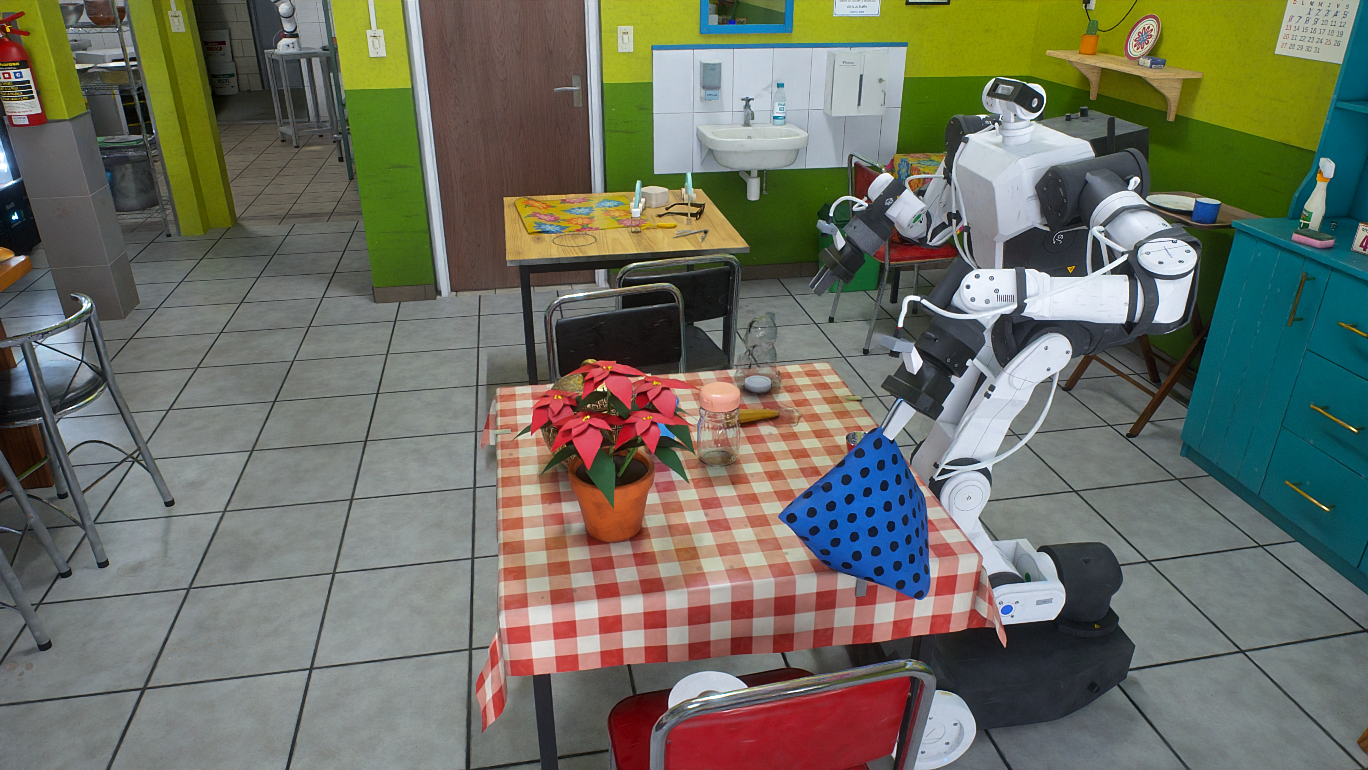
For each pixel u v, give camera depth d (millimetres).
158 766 2038
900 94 4708
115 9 5082
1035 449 3356
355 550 2775
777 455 1827
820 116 4677
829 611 1517
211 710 2191
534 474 1755
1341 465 2624
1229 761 2070
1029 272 1349
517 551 1535
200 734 2123
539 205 3474
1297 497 2789
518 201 3500
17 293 4758
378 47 4134
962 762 2071
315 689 2258
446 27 4240
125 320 4426
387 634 2441
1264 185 3344
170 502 2971
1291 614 2530
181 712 2183
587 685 2281
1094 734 2144
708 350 3016
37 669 2303
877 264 4796
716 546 1552
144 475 3149
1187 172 3727
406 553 2764
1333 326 2614
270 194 6614
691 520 1621
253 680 2282
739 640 1499
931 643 1657
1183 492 3097
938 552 1540
